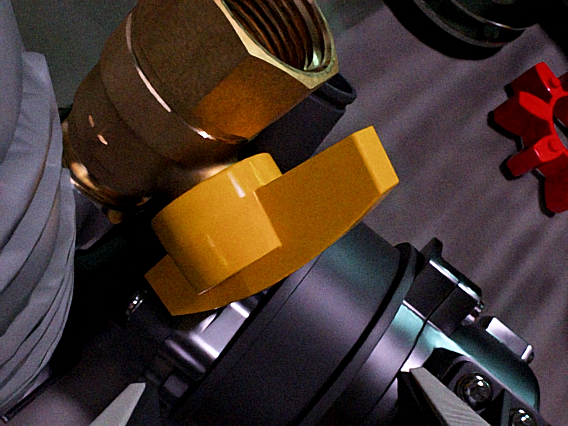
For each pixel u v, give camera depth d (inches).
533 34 13.50
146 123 3.90
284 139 4.83
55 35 8.60
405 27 11.77
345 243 5.82
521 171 11.28
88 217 4.74
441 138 11.15
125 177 4.34
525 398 5.82
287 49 4.32
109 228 4.82
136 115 3.90
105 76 3.97
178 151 4.04
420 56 11.67
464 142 11.37
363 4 11.53
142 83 3.77
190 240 4.07
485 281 10.41
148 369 5.71
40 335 2.27
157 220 4.19
